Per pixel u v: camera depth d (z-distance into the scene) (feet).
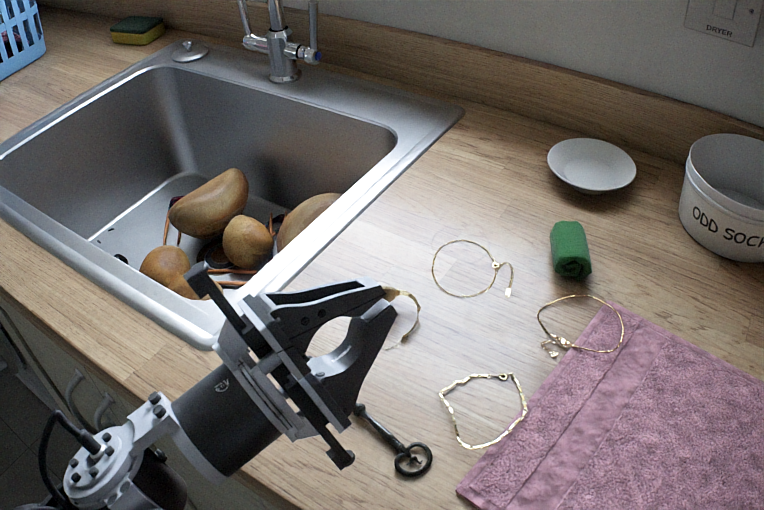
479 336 1.823
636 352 1.732
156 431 1.050
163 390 1.708
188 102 3.421
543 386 1.664
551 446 1.524
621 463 1.473
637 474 1.446
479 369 1.734
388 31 2.880
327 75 3.097
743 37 1.998
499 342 1.803
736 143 2.180
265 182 3.431
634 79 2.408
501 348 1.786
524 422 1.582
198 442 1.064
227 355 1.113
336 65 3.201
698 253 2.048
